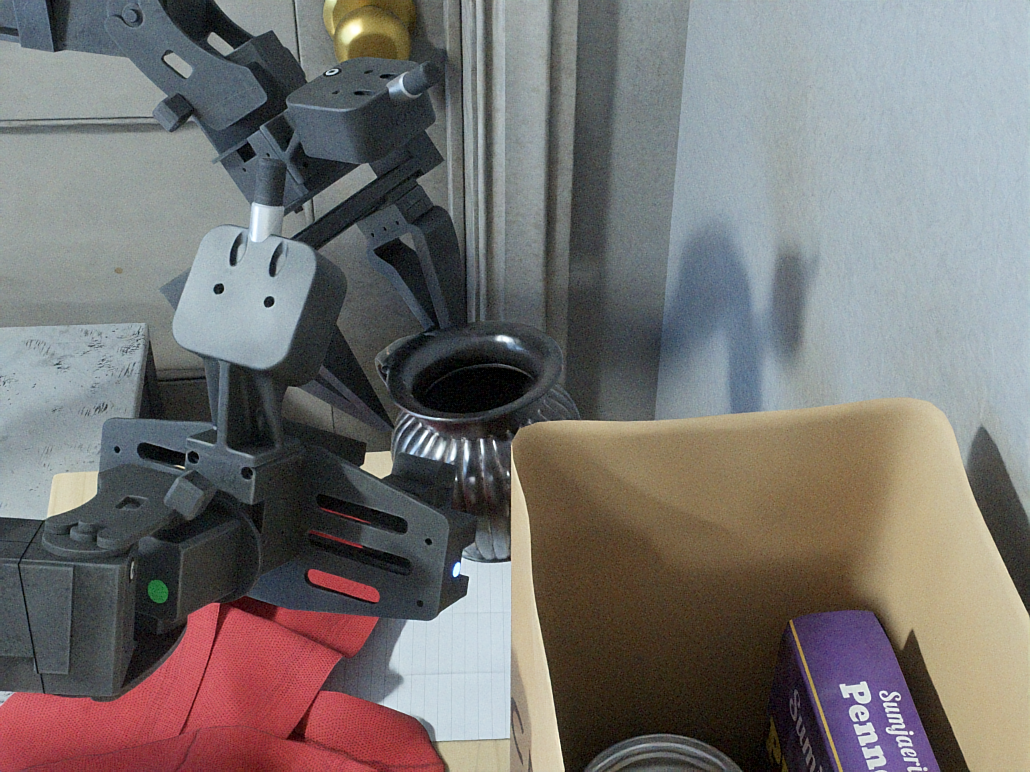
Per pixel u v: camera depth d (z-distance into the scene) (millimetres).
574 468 570
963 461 620
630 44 1071
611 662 644
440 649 818
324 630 800
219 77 692
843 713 570
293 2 1117
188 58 690
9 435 1113
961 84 596
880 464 601
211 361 550
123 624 490
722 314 1026
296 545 593
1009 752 530
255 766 722
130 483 536
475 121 1086
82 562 480
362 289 1291
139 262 1243
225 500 557
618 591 616
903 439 594
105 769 718
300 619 800
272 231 546
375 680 799
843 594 649
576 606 619
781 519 607
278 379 548
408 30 1141
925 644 605
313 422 1374
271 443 563
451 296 775
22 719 738
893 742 562
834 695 576
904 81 657
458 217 1222
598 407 1284
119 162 1182
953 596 571
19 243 1210
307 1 1118
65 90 1125
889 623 653
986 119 574
